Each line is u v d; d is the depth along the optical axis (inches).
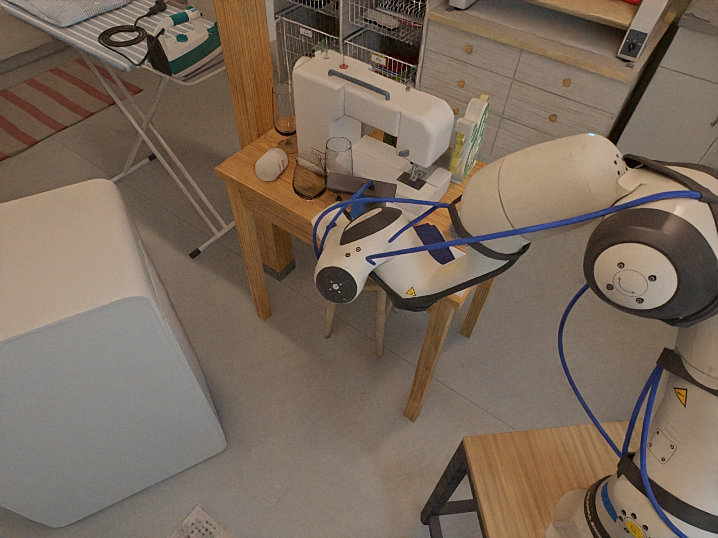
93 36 59.37
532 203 20.26
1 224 38.46
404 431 63.67
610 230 17.00
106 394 41.16
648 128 81.10
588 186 18.80
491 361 70.85
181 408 48.62
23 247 36.98
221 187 93.75
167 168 79.24
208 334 72.29
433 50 89.17
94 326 34.86
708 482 19.77
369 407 65.67
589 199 19.02
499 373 69.63
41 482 46.00
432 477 60.01
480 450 36.44
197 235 85.31
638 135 82.75
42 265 35.90
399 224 28.92
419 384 56.36
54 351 34.72
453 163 47.54
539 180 19.85
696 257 15.72
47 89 113.92
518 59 80.90
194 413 50.58
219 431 56.31
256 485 58.76
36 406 37.99
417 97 41.59
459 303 41.54
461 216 23.56
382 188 32.88
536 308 77.34
